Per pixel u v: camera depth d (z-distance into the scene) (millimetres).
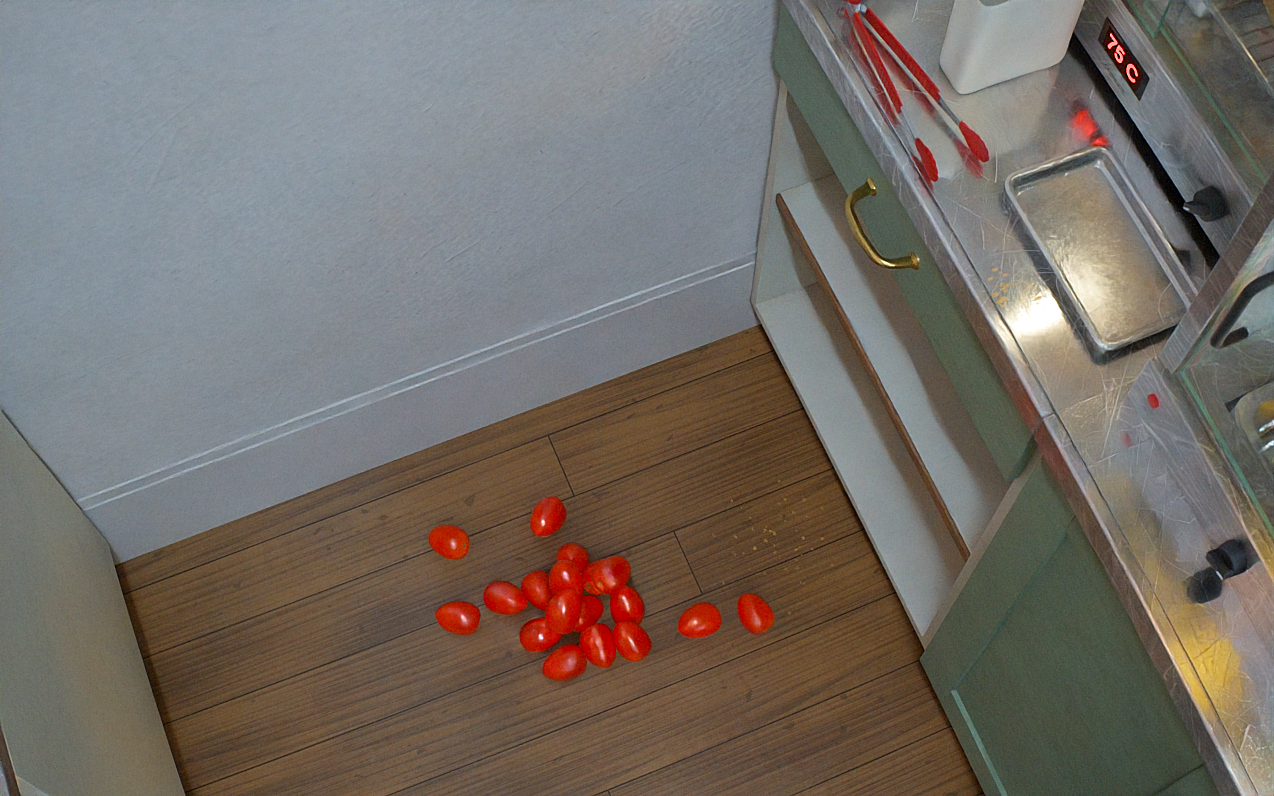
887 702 2284
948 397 2018
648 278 2278
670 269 2280
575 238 2099
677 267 2284
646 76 1839
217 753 2248
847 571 2370
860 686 2295
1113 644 1540
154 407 2036
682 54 1829
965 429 1999
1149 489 1435
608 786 2233
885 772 2240
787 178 2123
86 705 1745
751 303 2445
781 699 2287
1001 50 1567
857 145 1715
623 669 2306
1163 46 1511
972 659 1960
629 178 2022
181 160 1628
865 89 1623
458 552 2340
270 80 1578
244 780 2232
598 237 2121
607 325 2337
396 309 2073
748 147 2070
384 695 2288
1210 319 1304
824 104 1765
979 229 1552
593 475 2435
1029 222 1535
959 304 1603
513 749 2255
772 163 2092
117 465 2127
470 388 2338
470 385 2329
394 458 2440
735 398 2490
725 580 2364
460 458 2447
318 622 2334
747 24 1826
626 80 1831
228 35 1493
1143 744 1546
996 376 1577
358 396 2231
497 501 2417
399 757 2249
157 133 1574
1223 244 1509
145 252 1740
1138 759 1571
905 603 2226
